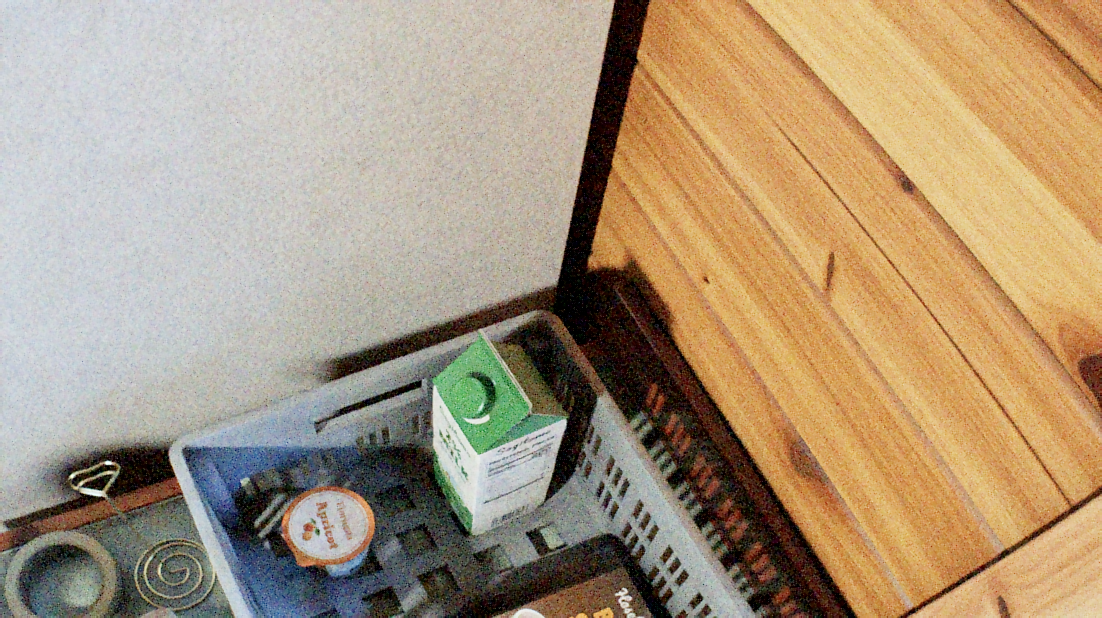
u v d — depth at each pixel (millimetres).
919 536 608
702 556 669
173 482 840
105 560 770
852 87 521
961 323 507
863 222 556
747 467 787
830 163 564
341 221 705
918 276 527
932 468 573
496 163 724
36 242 585
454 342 749
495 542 825
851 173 550
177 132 564
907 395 573
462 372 683
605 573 775
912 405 571
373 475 850
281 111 587
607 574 774
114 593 755
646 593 806
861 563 686
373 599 799
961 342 512
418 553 826
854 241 570
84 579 781
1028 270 449
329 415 949
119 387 758
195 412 840
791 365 686
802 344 663
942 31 444
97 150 547
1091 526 432
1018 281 458
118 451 840
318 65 569
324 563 734
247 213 653
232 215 648
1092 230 404
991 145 443
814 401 674
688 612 734
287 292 750
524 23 611
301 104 590
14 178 534
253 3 509
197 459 696
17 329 645
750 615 648
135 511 821
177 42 508
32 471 806
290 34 539
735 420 795
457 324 903
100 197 579
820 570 746
